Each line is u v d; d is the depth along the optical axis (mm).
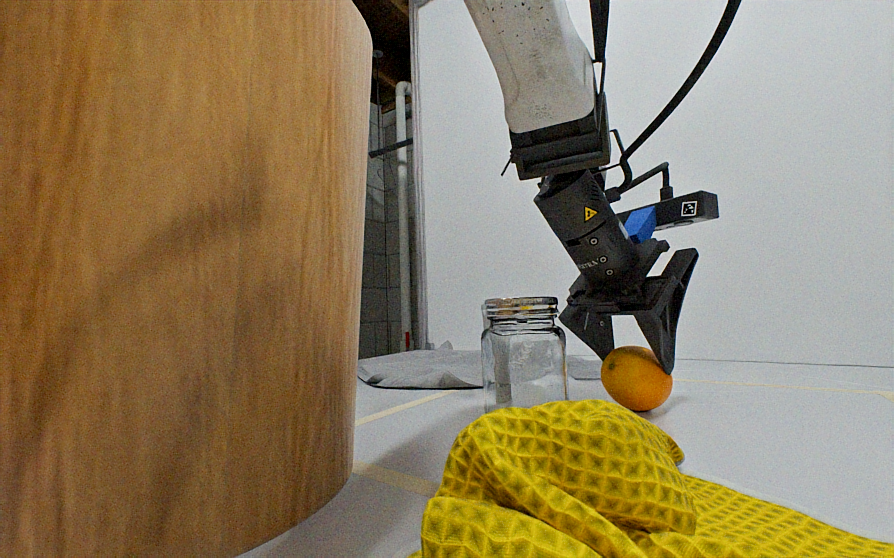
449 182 1049
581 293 397
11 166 148
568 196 343
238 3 181
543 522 127
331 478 228
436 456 291
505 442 156
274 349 192
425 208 1094
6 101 148
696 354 714
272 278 192
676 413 379
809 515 189
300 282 205
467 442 156
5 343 148
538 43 235
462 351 980
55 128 151
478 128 1003
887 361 577
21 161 149
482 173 991
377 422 384
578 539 128
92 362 153
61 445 150
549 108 283
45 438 149
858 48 608
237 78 181
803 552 162
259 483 186
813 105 635
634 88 792
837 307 610
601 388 501
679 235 737
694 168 727
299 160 204
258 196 187
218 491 173
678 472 167
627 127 797
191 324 168
